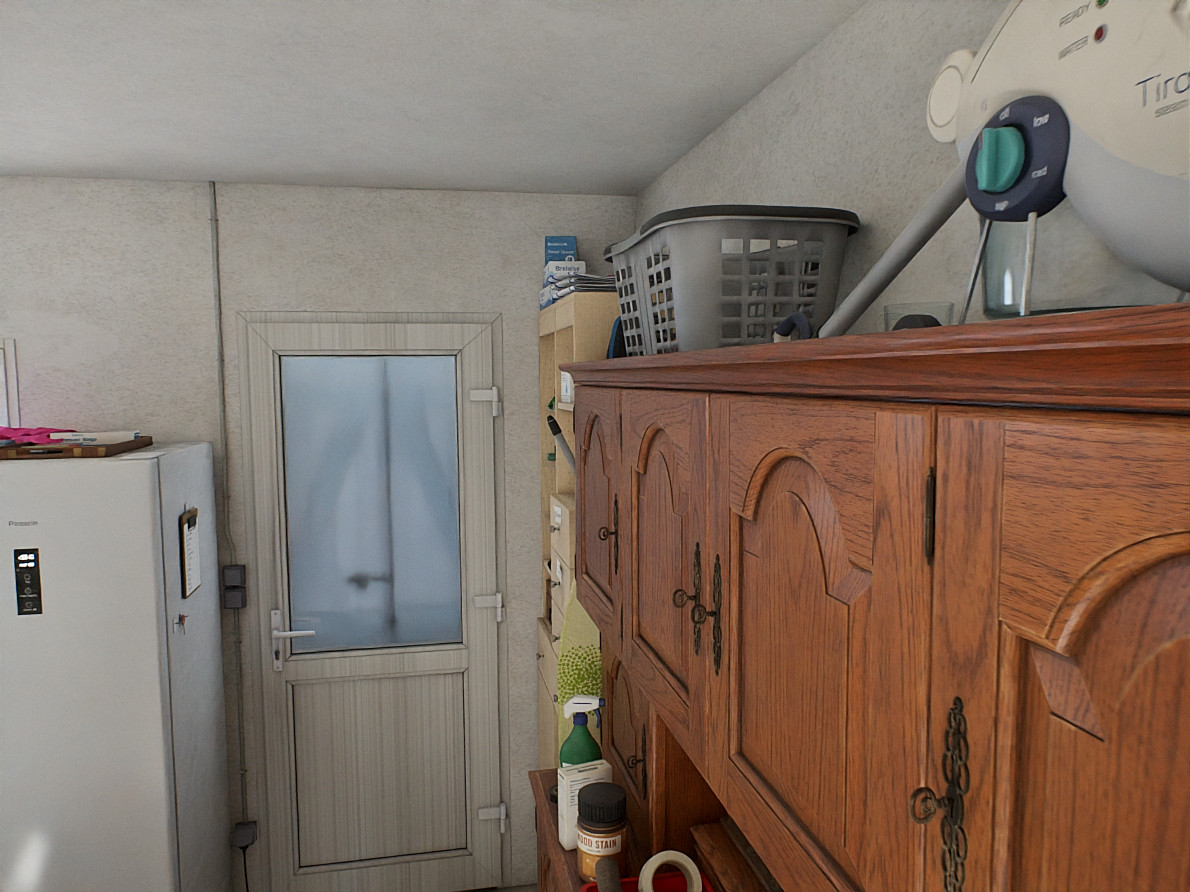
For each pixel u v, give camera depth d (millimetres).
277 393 2837
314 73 1785
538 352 3014
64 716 2155
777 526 932
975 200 691
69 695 2153
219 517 2851
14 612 2113
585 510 2033
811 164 1686
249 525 2868
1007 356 540
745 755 1075
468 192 2922
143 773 2203
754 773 1033
